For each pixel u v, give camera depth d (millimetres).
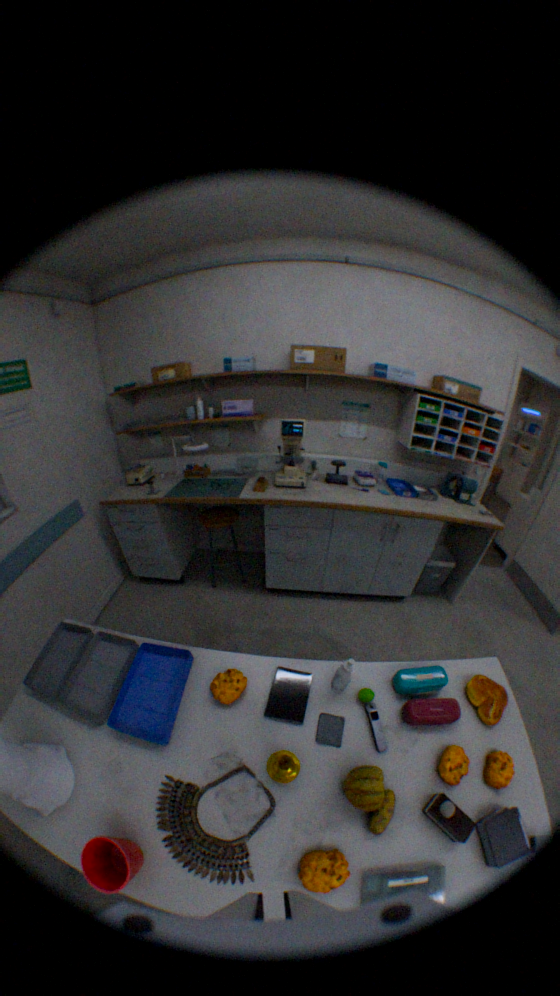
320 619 1850
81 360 1188
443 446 1497
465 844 230
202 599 2019
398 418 1526
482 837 222
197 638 1717
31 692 495
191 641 1695
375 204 392
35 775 260
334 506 1413
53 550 1347
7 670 927
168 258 870
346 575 1791
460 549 1811
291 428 1355
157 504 1607
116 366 1417
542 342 768
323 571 1792
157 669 609
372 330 1151
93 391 1419
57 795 289
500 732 406
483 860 186
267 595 2054
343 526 1527
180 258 879
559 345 695
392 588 1822
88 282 876
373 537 1548
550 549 1557
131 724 482
